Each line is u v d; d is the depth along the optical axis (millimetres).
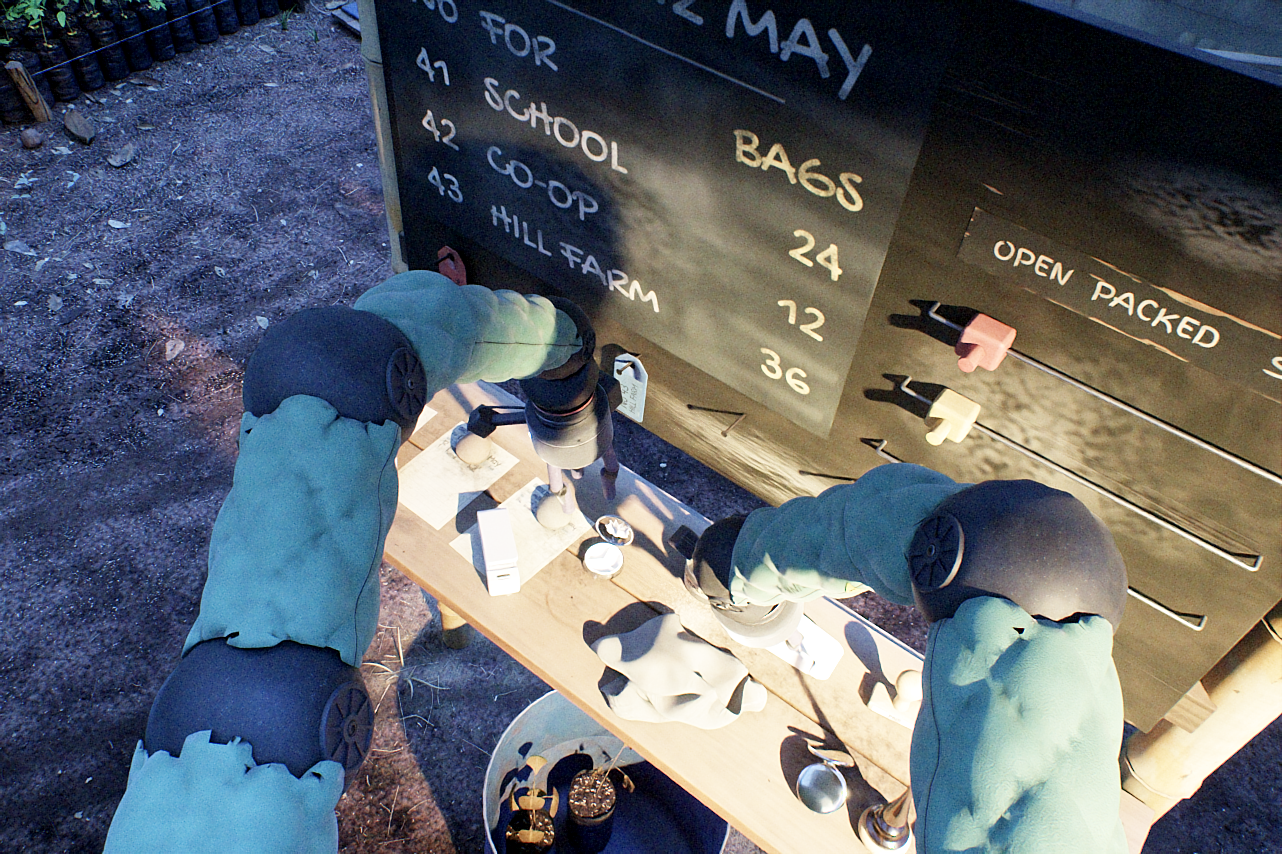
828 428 1044
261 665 493
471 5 1016
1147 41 663
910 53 761
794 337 1000
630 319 1142
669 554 1270
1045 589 482
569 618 1202
